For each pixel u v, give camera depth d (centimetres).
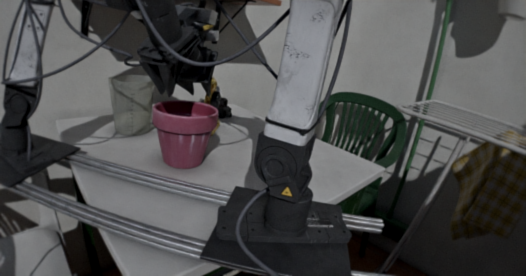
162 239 36.1
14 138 44.2
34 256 60.3
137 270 32.3
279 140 35.1
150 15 40.3
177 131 54.9
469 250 112.3
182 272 33.7
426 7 115.9
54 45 70.9
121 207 43.9
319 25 30.7
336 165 74.4
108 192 47.1
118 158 59.9
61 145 54.9
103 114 89.2
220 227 38.5
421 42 120.8
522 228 94.0
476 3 99.2
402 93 131.5
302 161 34.7
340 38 152.0
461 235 81.0
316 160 75.9
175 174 57.8
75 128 71.5
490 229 73.7
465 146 101.3
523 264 92.8
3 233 72.5
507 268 98.3
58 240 70.5
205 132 57.8
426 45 119.3
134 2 41.3
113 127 76.8
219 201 49.8
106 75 85.8
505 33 92.8
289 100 34.3
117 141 68.3
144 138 73.0
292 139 34.5
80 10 72.8
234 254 35.1
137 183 51.9
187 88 74.9
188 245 36.0
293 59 32.9
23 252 60.0
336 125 161.6
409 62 126.7
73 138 65.3
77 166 53.1
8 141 43.7
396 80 132.8
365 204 116.0
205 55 70.3
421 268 130.8
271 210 38.9
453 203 117.8
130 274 31.4
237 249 36.1
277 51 137.2
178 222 43.3
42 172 63.4
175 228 41.8
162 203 47.4
